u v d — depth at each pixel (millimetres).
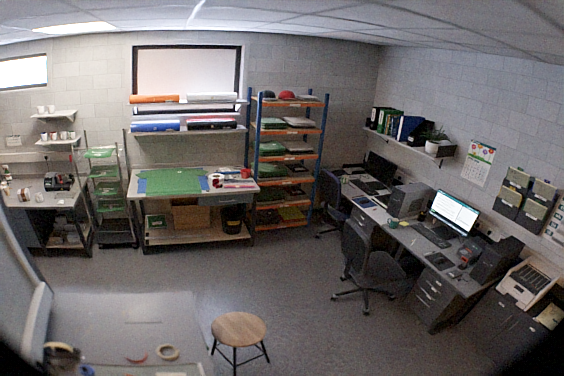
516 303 1429
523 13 662
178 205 3481
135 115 3157
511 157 2056
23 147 2753
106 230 2903
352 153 4119
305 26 2282
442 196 2545
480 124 2363
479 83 2313
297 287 2685
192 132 3075
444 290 1876
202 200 2892
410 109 3260
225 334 1494
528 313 1313
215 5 1393
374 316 2255
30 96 2586
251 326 1582
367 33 2341
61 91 2700
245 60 3192
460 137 2607
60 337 983
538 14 601
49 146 2833
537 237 1734
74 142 2714
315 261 3114
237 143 3565
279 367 1692
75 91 2757
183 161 3451
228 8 1496
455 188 2681
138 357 1004
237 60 3270
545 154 1729
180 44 3013
